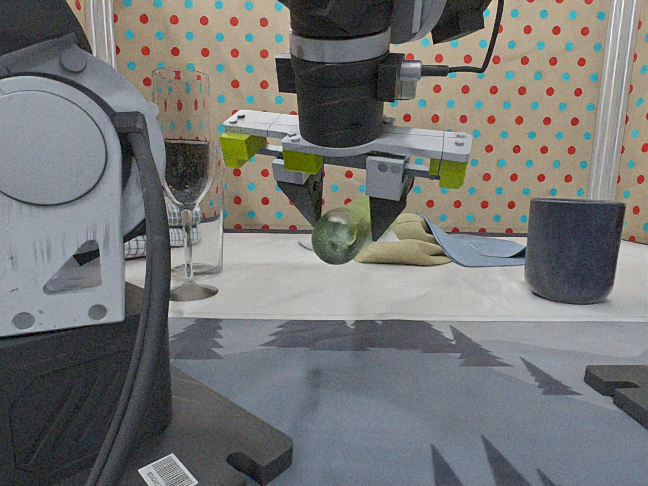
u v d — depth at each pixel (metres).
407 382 0.241
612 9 0.862
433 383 0.241
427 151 0.233
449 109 0.897
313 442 0.185
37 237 0.133
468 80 0.888
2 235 0.129
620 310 0.382
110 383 0.157
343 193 0.922
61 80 0.143
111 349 0.155
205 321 0.336
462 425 0.200
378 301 0.397
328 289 0.436
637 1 0.832
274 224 0.930
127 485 0.146
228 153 0.274
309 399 0.221
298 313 0.358
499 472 0.168
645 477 0.167
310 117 0.233
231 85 0.878
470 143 0.236
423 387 0.236
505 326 0.337
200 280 0.464
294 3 0.200
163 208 0.122
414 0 0.205
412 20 0.211
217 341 0.296
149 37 0.859
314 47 0.203
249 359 0.268
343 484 0.160
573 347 0.297
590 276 0.380
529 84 0.893
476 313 0.366
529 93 0.896
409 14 0.211
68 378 0.145
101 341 0.152
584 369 0.262
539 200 0.403
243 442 0.170
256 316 0.348
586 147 0.918
